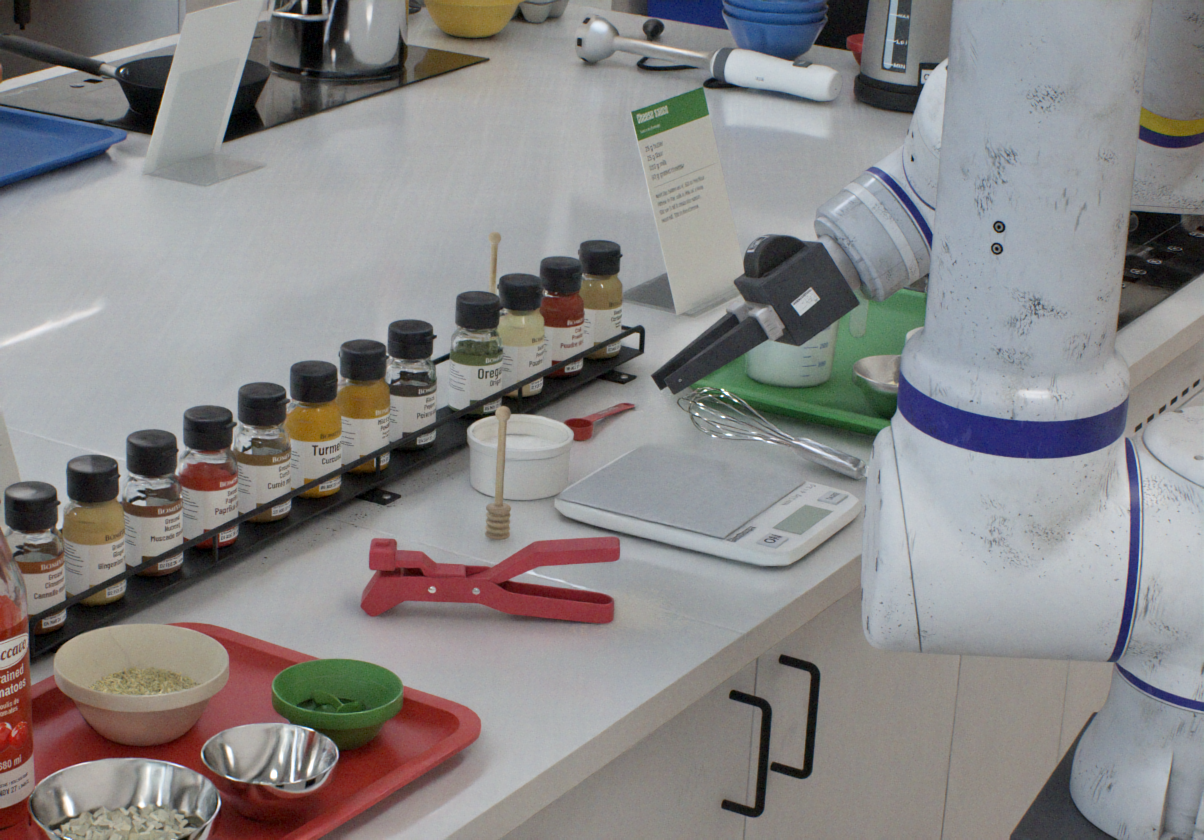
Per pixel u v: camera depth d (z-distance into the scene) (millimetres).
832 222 2358
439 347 2806
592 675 2117
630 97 3811
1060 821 2053
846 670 2455
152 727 1941
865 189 2357
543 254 3114
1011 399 1892
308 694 2009
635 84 3884
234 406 2627
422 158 3474
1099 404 1905
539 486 2433
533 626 2196
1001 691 2807
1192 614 1950
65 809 1808
